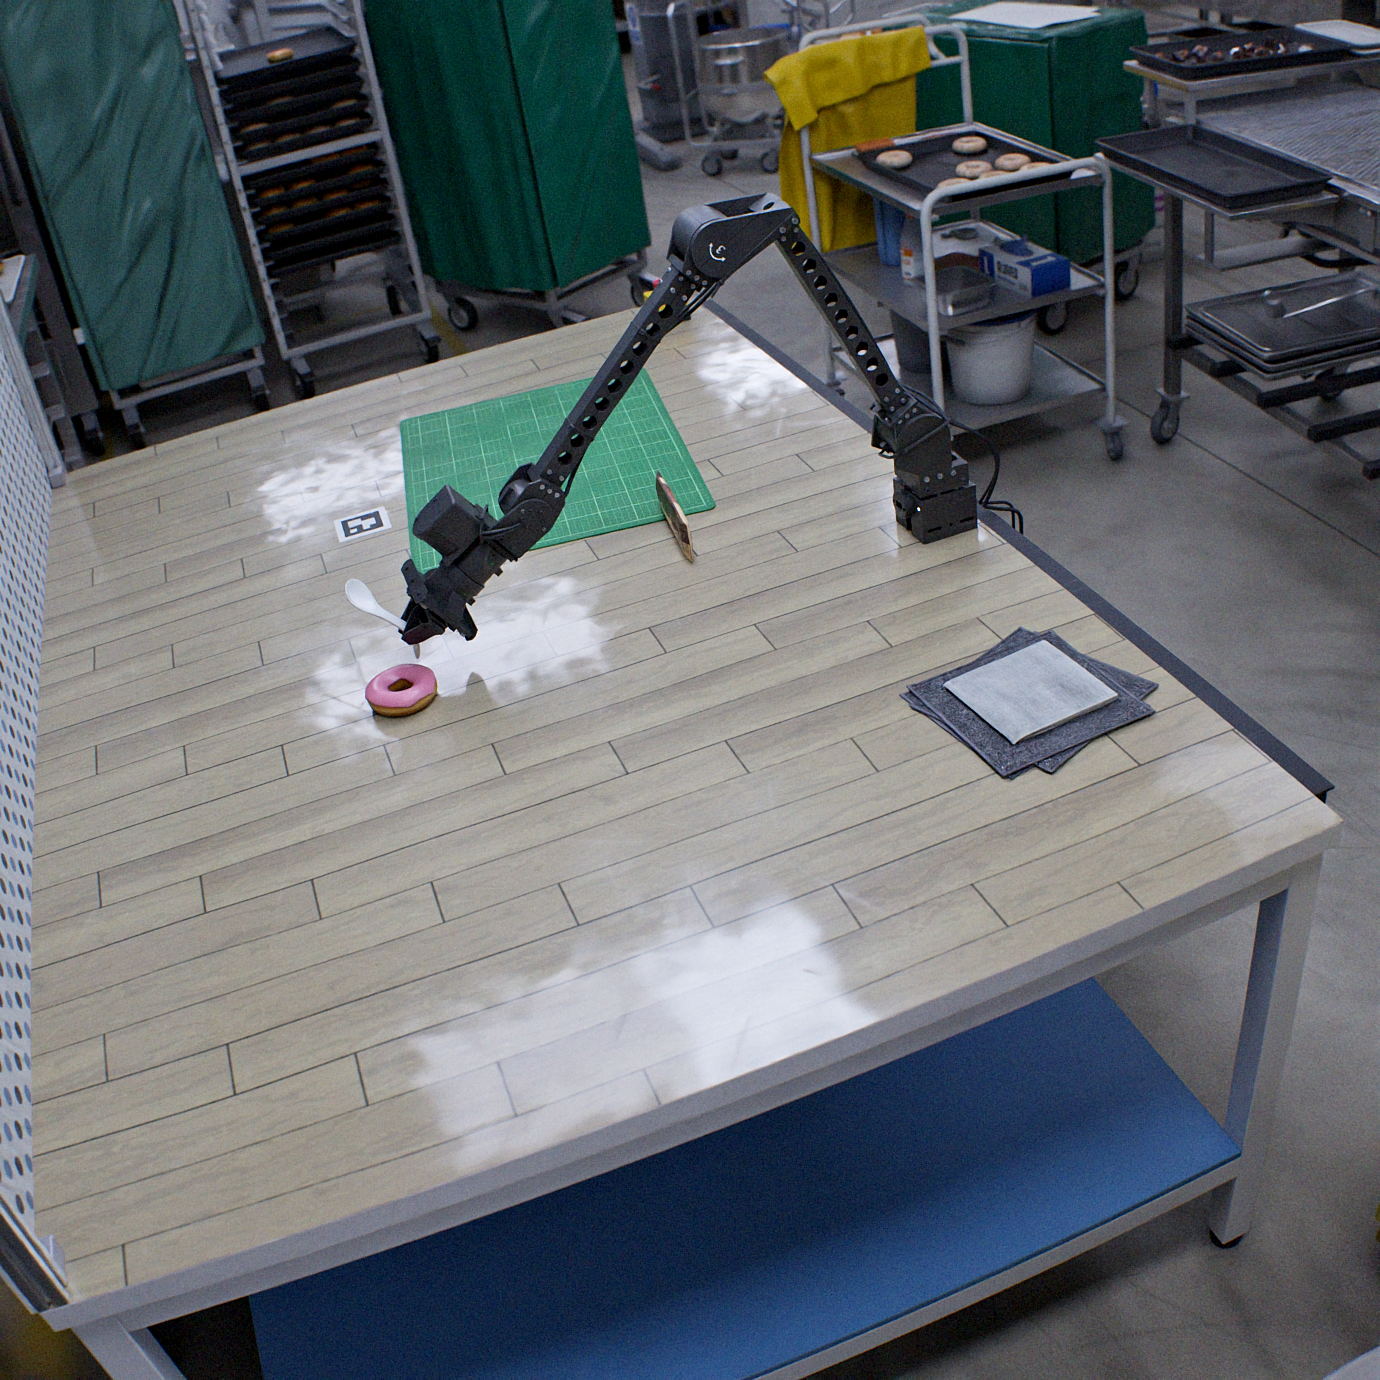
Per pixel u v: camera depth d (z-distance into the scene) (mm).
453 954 1420
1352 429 3024
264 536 2271
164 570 2227
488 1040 1318
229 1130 1261
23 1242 1065
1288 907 1439
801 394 2419
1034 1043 1870
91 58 4049
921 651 1742
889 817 1499
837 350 4054
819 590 1891
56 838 1672
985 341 3515
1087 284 3489
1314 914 2277
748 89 6143
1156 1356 1690
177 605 2122
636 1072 1262
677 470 2238
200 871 1584
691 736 1667
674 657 1808
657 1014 1317
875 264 3802
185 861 1602
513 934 1433
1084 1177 1681
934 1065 1867
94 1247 1161
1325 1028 2079
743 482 2178
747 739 1647
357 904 1502
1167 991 2200
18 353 2477
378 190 4623
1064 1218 1637
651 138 6889
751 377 2509
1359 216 2676
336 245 4862
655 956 1380
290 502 2363
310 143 4951
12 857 1558
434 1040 1326
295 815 1647
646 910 1436
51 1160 1250
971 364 3573
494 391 2629
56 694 1957
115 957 1479
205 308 4575
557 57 4372
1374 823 2428
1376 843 2386
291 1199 1187
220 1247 1151
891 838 1472
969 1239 1636
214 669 1948
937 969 1312
